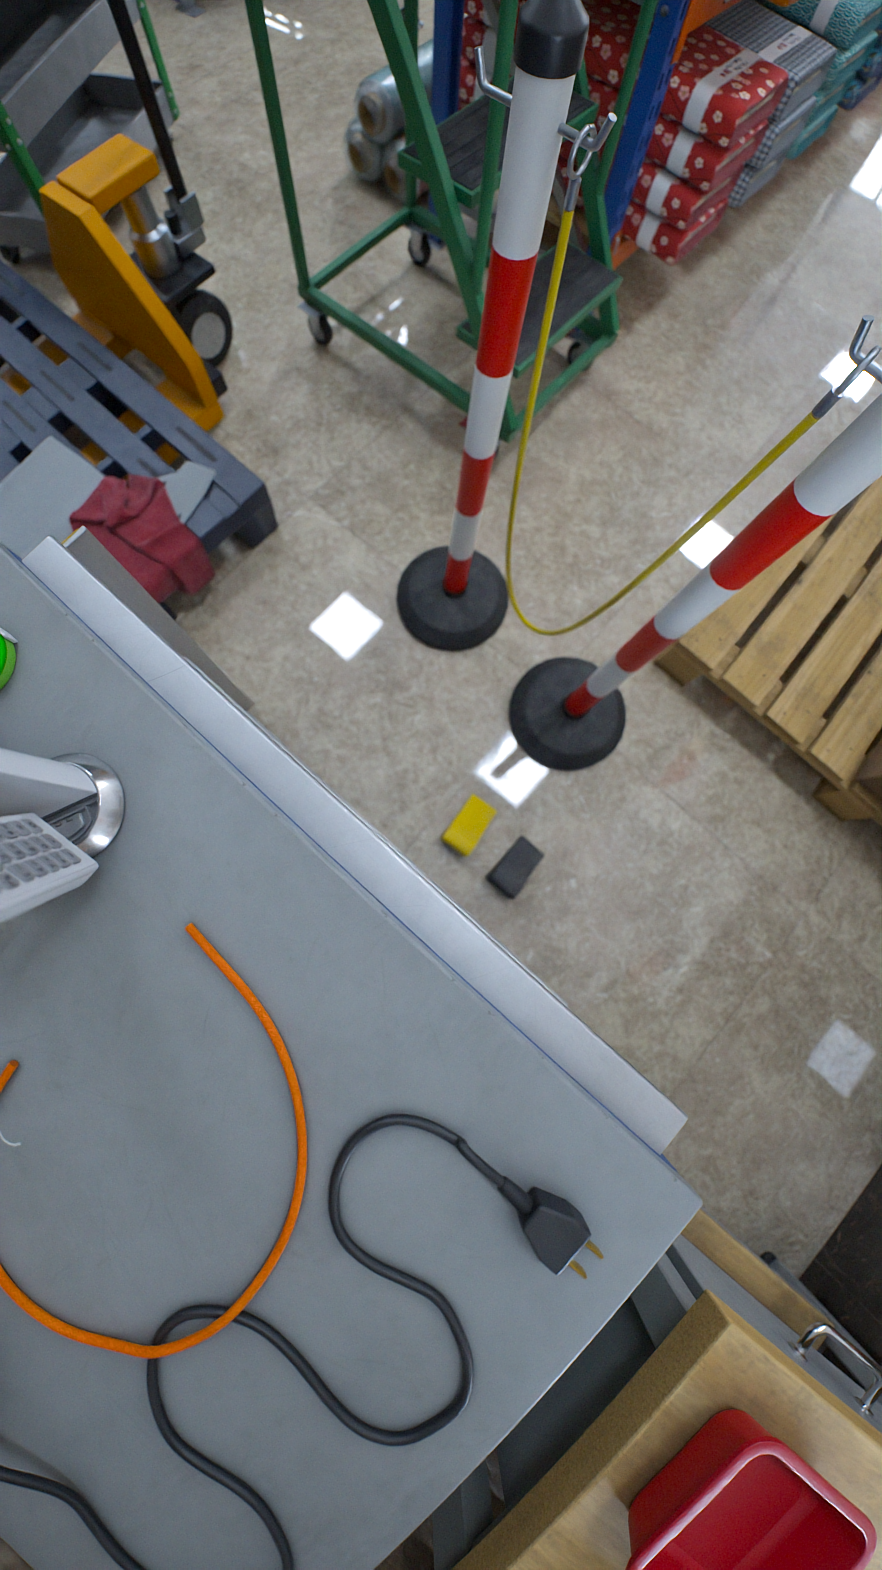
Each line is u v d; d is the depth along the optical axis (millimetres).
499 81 615
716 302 1366
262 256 1393
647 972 1066
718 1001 1055
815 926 1079
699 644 1058
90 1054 254
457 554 985
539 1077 252
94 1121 249
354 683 1174
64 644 291
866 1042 1037
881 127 1526
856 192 1460
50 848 225
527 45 321
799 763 1140
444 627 1147
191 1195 243
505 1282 236
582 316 1042
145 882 269
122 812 272
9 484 1078
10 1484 202
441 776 1138
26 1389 226
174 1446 218
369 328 1180
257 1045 255
